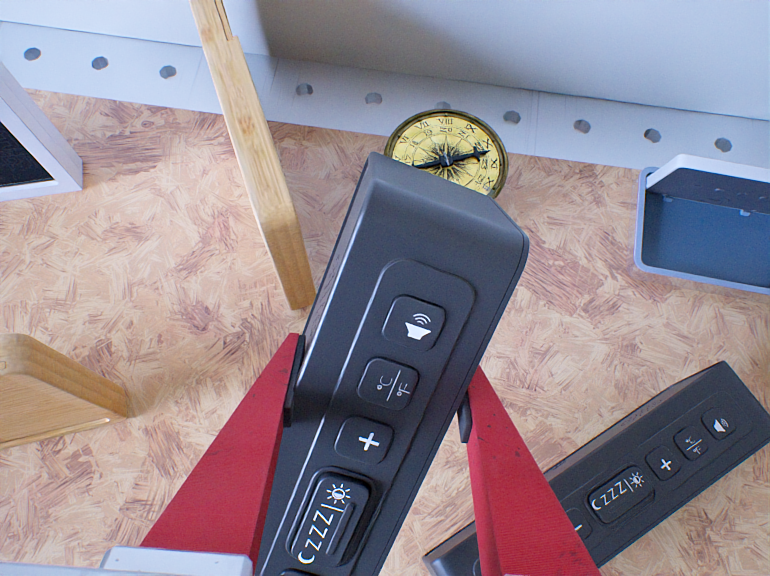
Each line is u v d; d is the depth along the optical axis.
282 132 0.449
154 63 0.468
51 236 0.417
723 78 0.430
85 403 0.323
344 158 0.443
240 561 0.117
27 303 0.401
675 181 0.401
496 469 0.149
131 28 0.465
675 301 0.412
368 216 0.151
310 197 0.432
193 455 0.371
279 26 0.442
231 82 0.311
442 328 0.161
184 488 0.133
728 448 0.311
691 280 0.402
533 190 0.438
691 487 0.305
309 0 0.416
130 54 0.470
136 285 0.407
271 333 0.398
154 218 0.423
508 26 0.413
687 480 0.306
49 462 0.368
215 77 0.311
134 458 0.370
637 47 0.415
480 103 0.463
